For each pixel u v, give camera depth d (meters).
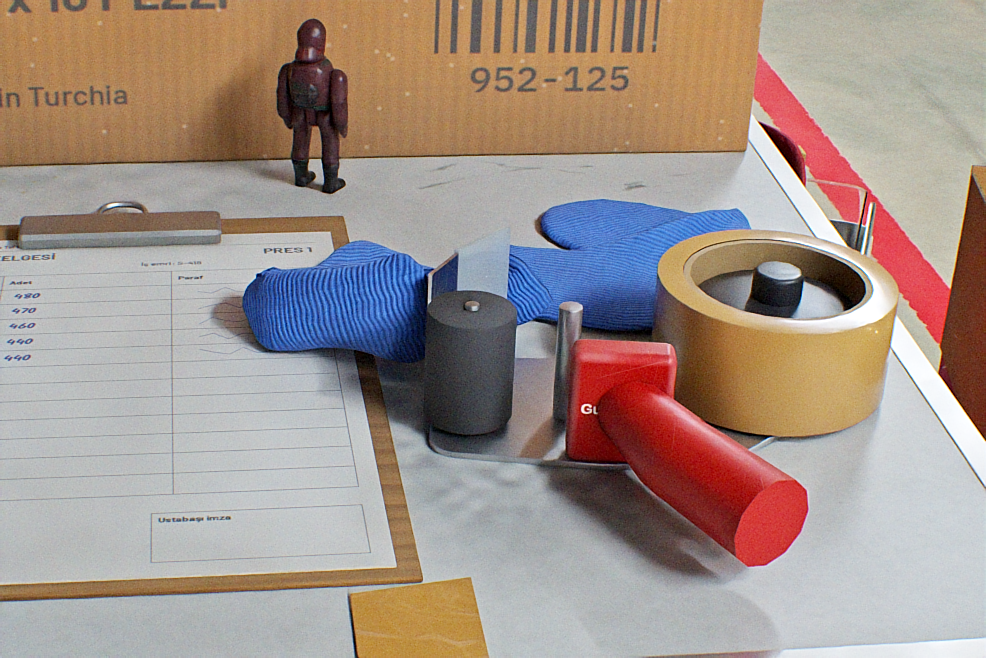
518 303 0.821
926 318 3.046
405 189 0.979
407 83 1.000
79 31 0.957
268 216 0.939
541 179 1.000
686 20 1.008
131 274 0.861
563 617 0.635
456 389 0.727
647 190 0.993
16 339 0.796
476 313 0.726
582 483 0.717
